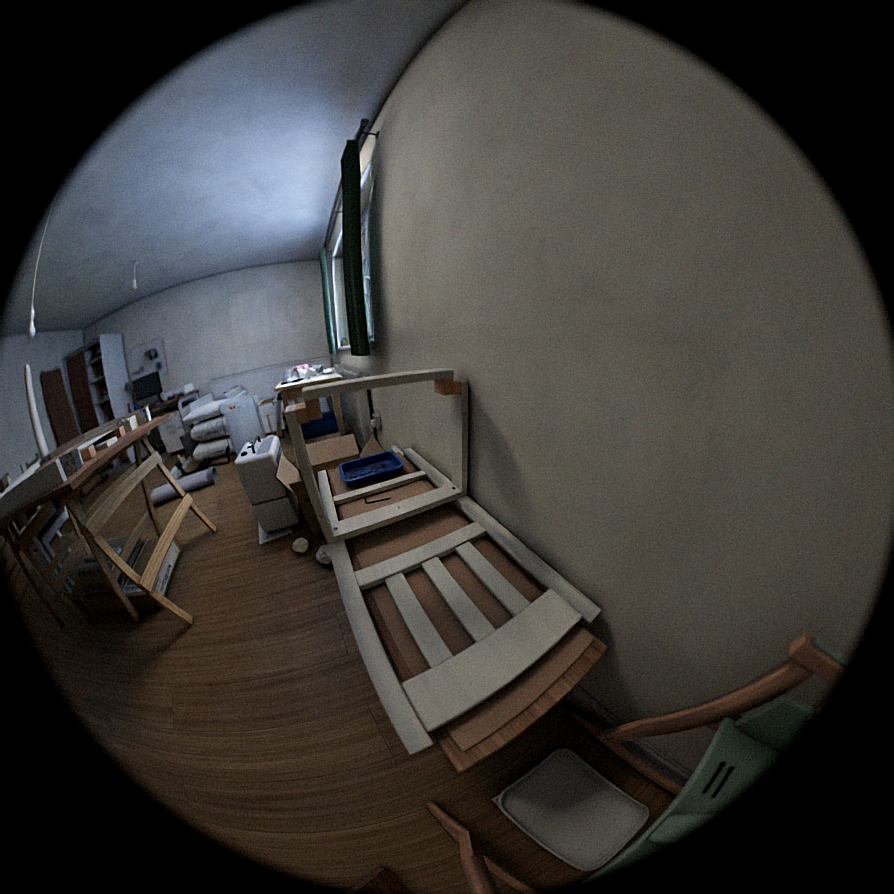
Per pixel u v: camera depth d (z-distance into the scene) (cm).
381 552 54.4
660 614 24.4
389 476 87.4
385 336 105.5
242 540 104.6
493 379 50.7
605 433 31.4
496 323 45.3
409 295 75.2
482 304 47.1
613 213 19.0
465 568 50.0
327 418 195.7
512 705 23.0
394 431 124.9
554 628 33.1
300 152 72.1
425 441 91.4
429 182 47.3
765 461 12.0
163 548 58.3
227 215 105.8
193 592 66.2
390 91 39.2
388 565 48.6
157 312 170.5
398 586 44.1
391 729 39.0
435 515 67.3
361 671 56.0
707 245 11.4
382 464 95.6
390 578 45.9
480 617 37.3
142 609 42.6
